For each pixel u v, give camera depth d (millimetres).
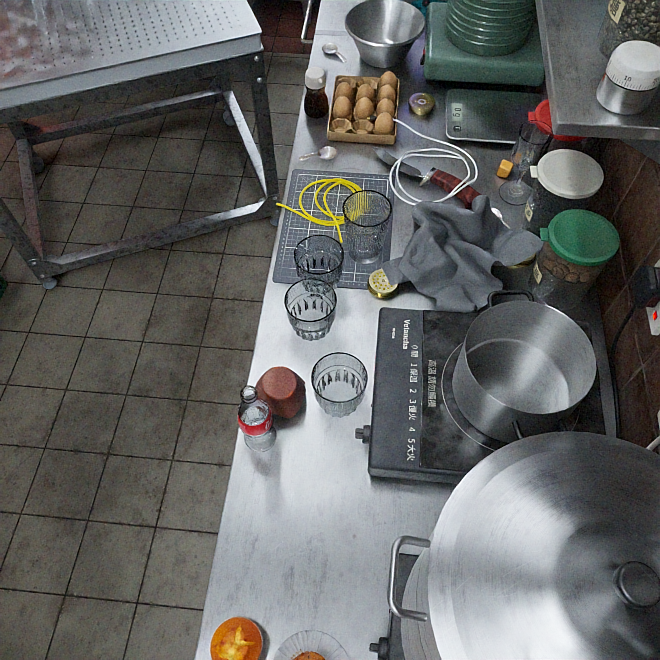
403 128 1361
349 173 1284
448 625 504
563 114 710
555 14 815
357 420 993
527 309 917
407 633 696
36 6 1710
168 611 1612
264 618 839
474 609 502
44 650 1565
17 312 2114
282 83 2761
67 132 2458
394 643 758
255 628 797
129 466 1821
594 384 956
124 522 1734
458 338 1001
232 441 1861
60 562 1678
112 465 1823
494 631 489
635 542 501
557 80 742
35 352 2030
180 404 1927
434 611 512
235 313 2107
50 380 1974
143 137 2578
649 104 718
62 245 2271
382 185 1265
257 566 875
